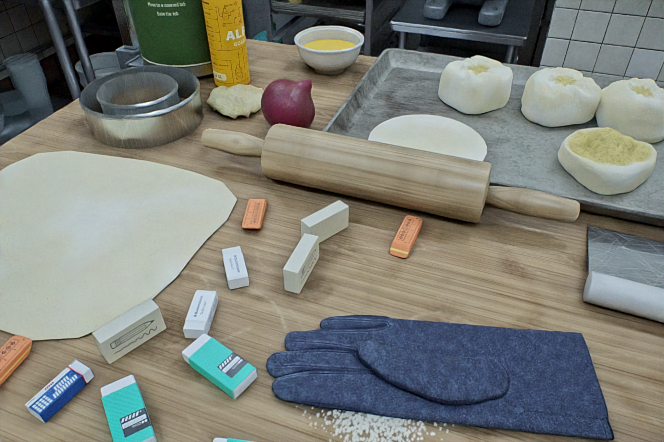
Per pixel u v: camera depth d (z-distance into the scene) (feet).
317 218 1.678
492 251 1.691
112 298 1.520
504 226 1.787
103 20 9.597
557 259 1.662
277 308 1.507
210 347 1.353
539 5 8.747
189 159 2.113
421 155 1.749
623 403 1.273
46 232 1.747
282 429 1.223
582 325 1.458
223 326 1.457
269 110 2.123
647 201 1.881
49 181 1.973
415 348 1.359
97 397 1.288
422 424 1.230
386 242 1.725
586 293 1.497
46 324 1.447
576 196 1.783
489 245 1.713
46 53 9.110
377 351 1.314
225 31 2.390
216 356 1.331
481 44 9.459
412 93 2.547
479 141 2.182
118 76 2.424
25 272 1.603
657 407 1.265
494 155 2.117
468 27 7.345
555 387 1.273
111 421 1.197
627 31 6.010
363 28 10.045
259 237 1.746
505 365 1.320
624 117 2.143
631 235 1.744
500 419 1.209
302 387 1.273
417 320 1.439
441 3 7.545
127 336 1.359
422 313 1.492
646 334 1.434
